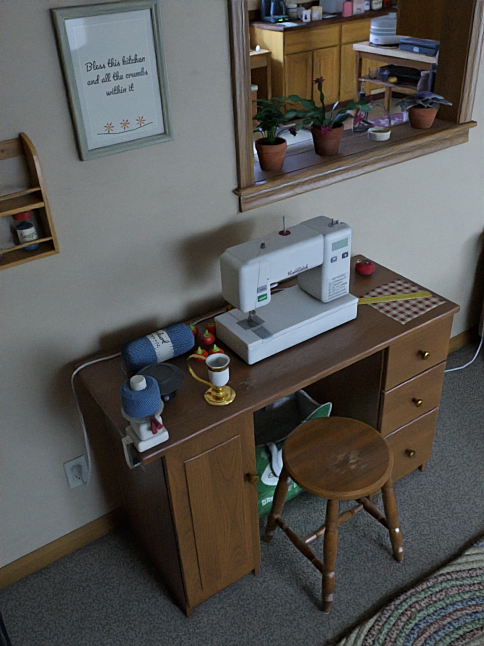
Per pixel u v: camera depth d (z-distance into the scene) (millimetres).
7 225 1530
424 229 2459
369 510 2040
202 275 1939
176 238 1824
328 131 1906
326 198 2089
